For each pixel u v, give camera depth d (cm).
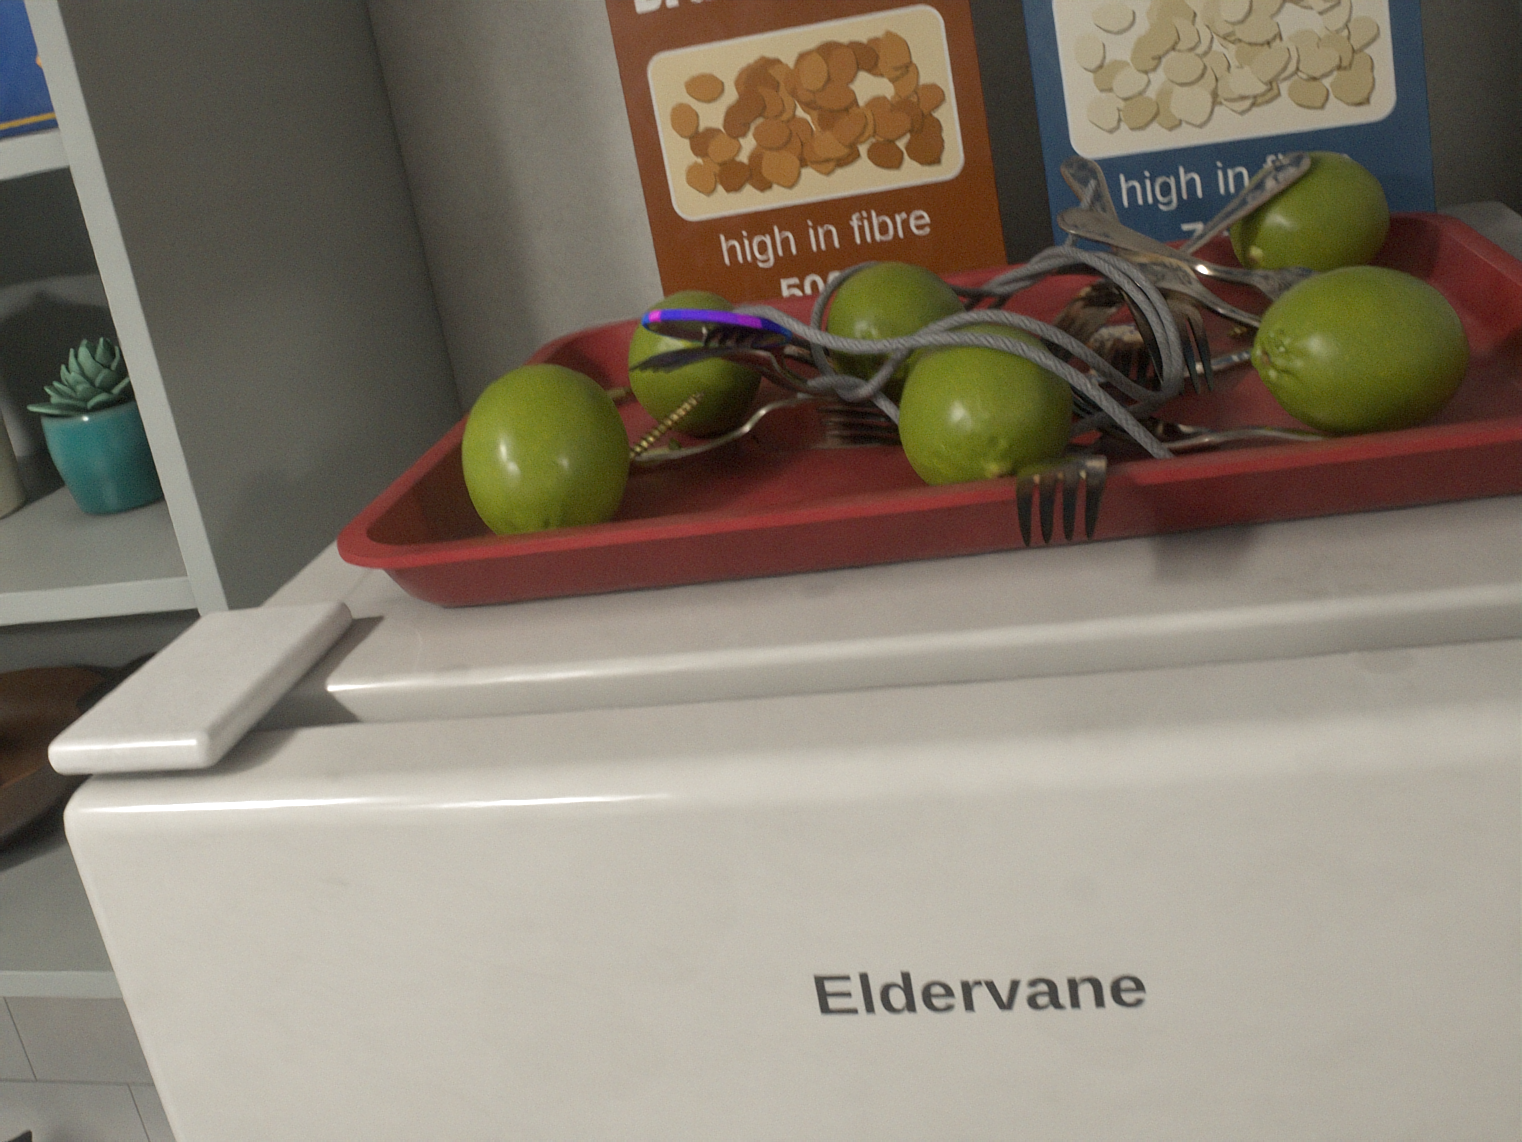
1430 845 37.1
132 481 93.7
